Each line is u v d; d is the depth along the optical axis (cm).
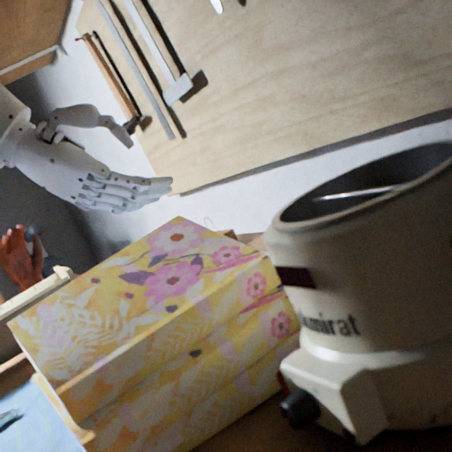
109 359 33.8
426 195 20.1
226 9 59.4
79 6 105.1
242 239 91.0
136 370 34.5
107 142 144.3
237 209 95.7
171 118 92.3
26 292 96.9
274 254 26.9
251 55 60.8
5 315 79.9
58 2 103.1
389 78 44.0
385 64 43.5
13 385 79.0
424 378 22.5
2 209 260.7
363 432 24.5
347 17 44.1
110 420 32.9
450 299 21.2
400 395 23.6
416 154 27.6
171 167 106.0
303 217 31.4
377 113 48.0
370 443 26.1
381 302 22.4
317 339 27.4
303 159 68.3
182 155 97.6
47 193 265.7
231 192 93.9
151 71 88.1
